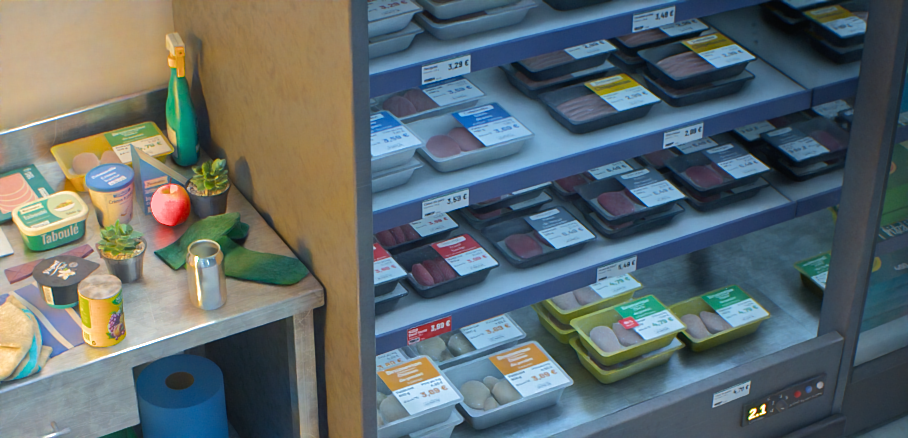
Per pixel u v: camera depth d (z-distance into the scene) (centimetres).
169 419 344.5
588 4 303.4
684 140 325.9
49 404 278.5
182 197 303.8
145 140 323.5
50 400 278.2
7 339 275.8
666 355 354.4
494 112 320.6
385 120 309.9
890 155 333.5
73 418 282.8
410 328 320.3
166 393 346.4
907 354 378.8
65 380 275.7
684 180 349.3
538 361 348.6
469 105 327.0
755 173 351.0
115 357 278.1
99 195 302.8
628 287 361.7
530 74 329.4
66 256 290.6
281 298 289.0
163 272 296.3
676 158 356.4
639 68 335.7
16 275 295.8
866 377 375.7
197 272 280.7
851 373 371.7
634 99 325.0
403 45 289.0
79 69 322.7
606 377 349.4
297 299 290.0
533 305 366.1
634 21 301.4
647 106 324.6
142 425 353.1
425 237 337.9
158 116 333.8
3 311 285.7
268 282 292.4
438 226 340.8
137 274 293.7
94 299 272.5
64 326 284.1
